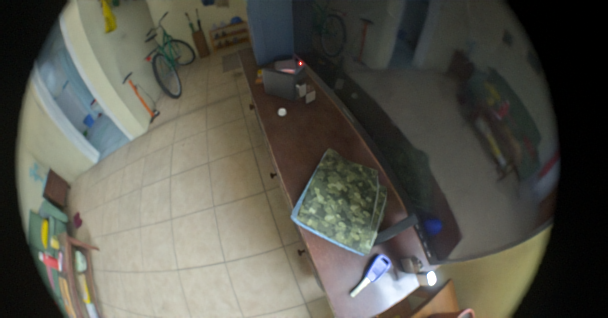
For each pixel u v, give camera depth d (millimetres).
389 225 285
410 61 152
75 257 370
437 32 92
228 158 1093
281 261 753
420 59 136
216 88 1574
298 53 491
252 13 423
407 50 148
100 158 1223
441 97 131
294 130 423
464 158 120
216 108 1387
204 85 1643
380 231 282
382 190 316
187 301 608
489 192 86
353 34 228
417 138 192
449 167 146
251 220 873
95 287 442
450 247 146
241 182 996
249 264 747
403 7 111
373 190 311
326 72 378
